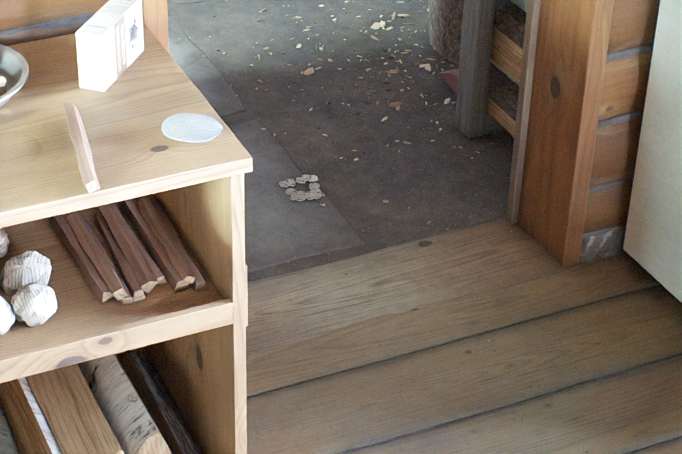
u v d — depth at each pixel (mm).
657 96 2991
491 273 3211
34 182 2098
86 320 2287
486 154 3622
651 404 2858
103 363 2612
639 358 2972
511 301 3132
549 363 2965
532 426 2813
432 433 2799
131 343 2249
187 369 2612
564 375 2933
